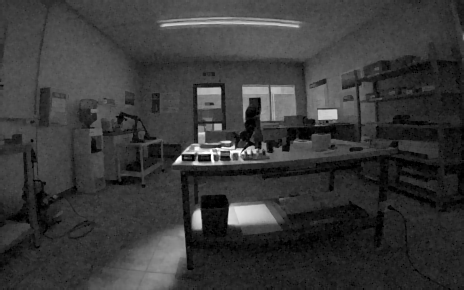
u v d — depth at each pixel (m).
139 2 2.023
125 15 2.275
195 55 4.223
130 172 2.445
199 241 0.964
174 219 1.555
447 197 1.140
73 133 1.989
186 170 0.908
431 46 1.188
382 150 0.903
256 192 2.196
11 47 1.183
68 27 1.880
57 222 1.259
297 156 0.983
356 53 2.595
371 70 2.032
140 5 2.090
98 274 0.809
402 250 0.831
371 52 2.269
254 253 1.056
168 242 1.193
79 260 0.889
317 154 0.984
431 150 1.292
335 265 0.842
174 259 1.009
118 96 3.384
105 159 2.379
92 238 1.132
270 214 1.251
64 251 0.941
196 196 1.526
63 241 1.037
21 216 1.107
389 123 1.842
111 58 3.047
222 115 4.655
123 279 0.802
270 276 0.840
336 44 3.111
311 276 0.797
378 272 0.727
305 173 2.732
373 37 2.193
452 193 1.161
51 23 1.605
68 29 1.884
